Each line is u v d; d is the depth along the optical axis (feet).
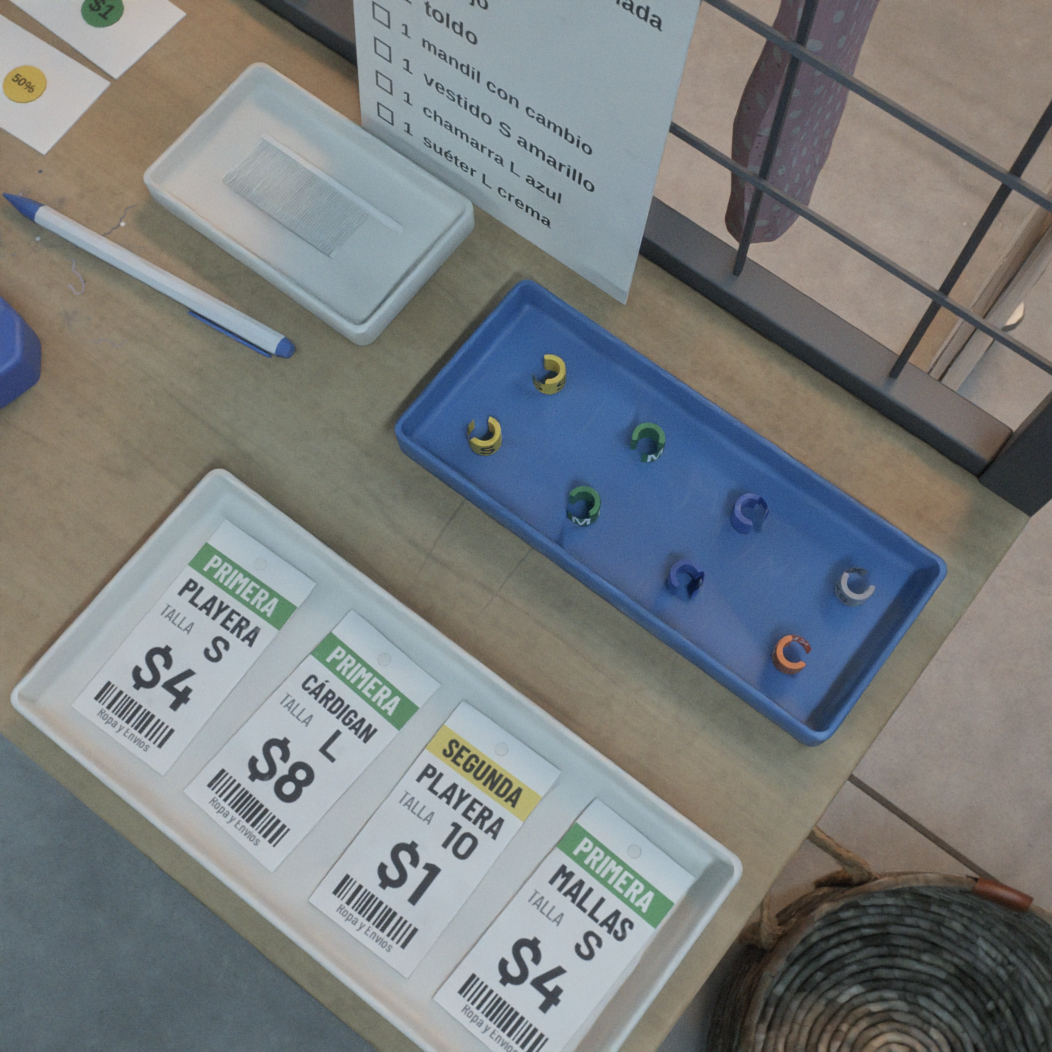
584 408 1.777
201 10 1.987
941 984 4.312
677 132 1.588
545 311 1.810
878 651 1.664
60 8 1.986
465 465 1.754
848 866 3.860
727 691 1.670
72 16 1.982
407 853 1.598
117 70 1.952
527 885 1.585
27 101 1.934
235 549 1.715
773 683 1.663
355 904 1.581
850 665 1.668
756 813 1.625
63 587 1.721
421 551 1.730
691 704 1.666
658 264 1.856
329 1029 4.322
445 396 1.780
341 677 1.663
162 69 1.957
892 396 1.745
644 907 1.576
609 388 1.785
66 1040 4.321
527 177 1.750
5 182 1.902
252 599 1.695
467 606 1.707
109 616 1.688
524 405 1.779
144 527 1.744
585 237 1.769
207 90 1.945
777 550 1.715
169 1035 4.322
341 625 1.683
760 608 1.692
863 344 1.768
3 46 1.967
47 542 1.739
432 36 1.651
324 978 1.573
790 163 2.070
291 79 1.949
